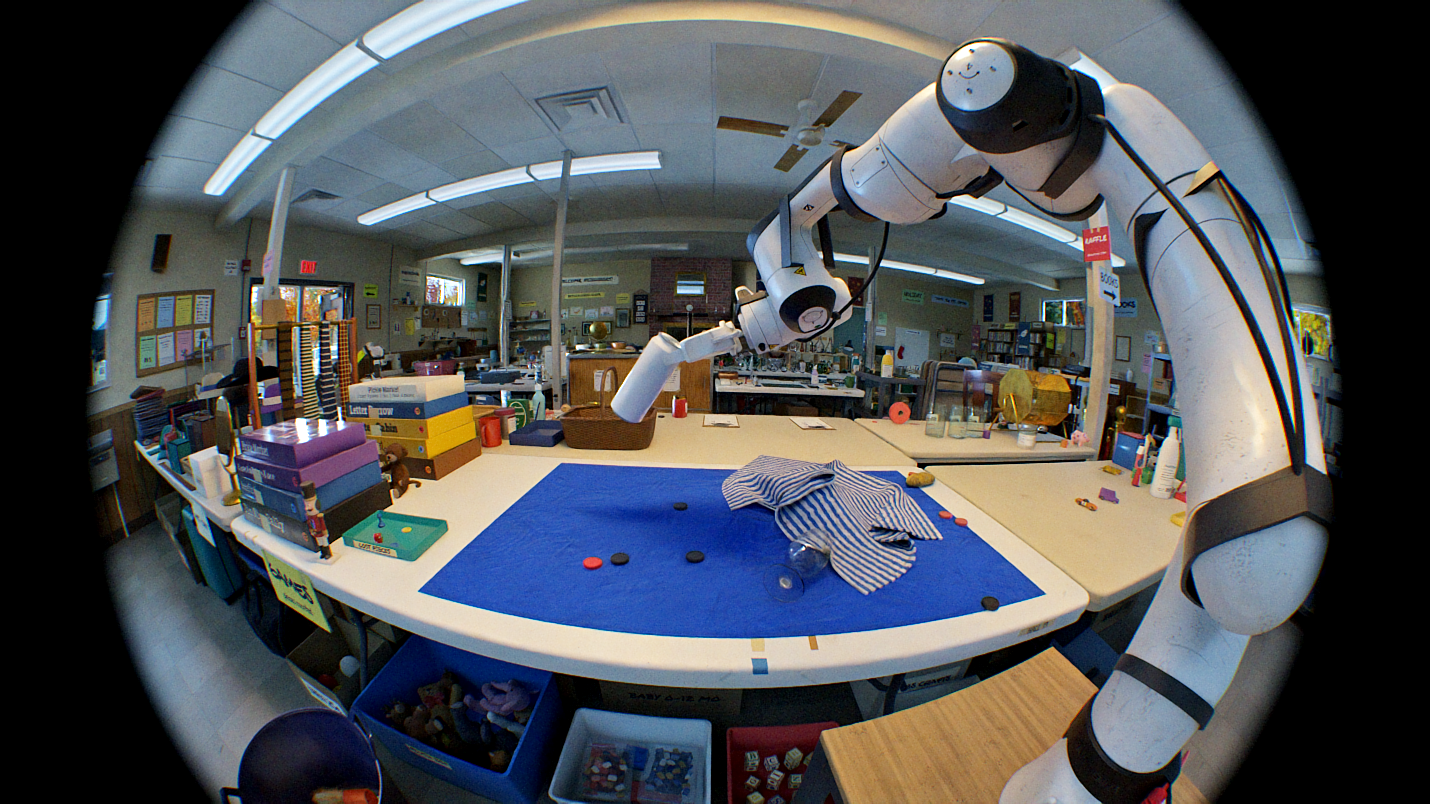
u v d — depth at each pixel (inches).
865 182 13.54
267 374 36.52
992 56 5.15
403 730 22.35
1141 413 125.53
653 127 92.38
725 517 30.47
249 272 67.90
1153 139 3.00
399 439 32.66
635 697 37.92
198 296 42.35
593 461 43.31
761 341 24.49
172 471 16.17
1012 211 108.58
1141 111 2.95
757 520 30.03
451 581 18.65
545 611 17.75
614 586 20.72
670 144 104.13
